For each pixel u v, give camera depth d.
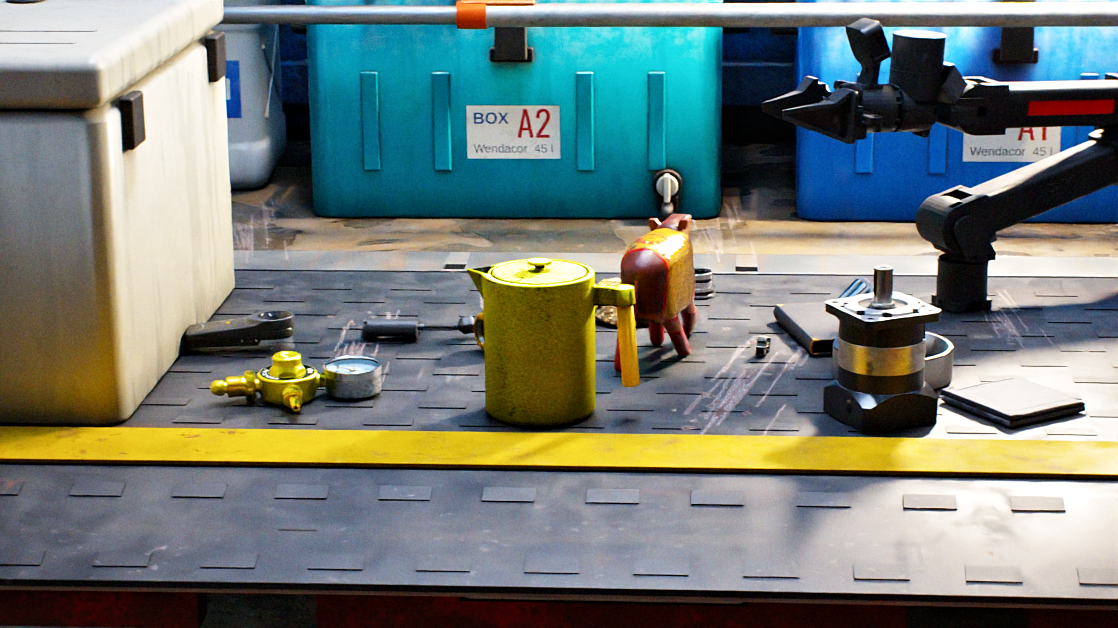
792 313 2.814
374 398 2.581
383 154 3.368
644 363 2.697
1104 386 2.599
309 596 3.990
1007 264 3.110
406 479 2.330
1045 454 2.364
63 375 2.479
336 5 3.256
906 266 3.105
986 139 3.300
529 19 3.227
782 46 3.844
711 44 3.307
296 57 3.905
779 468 2.330
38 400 2.488
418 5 3.310
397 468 2.360
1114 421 2.483
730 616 3.361
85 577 2.213
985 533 2.231
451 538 2.247
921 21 3.192
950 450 2.378
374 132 3.356
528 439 2.422
